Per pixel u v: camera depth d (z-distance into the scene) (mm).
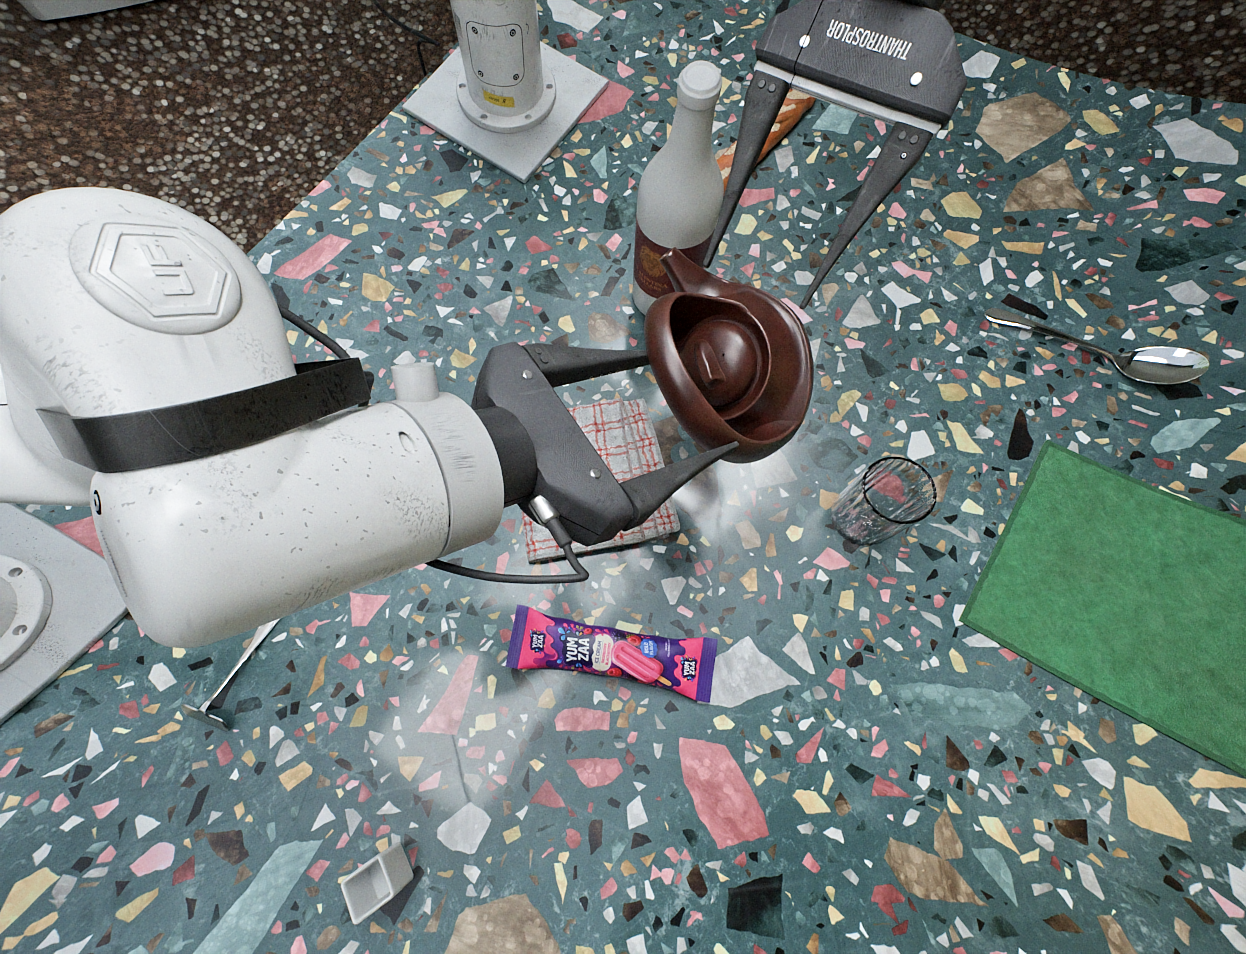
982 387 774
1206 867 631
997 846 626
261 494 236
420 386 296
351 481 256
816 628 682
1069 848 628
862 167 872
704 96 539
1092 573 704
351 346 778
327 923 597
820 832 624
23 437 283
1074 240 837
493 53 790
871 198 432
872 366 781
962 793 638
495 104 850
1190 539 718
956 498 730
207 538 224
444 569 326
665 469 382
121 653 665
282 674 660
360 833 617
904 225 844
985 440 753
